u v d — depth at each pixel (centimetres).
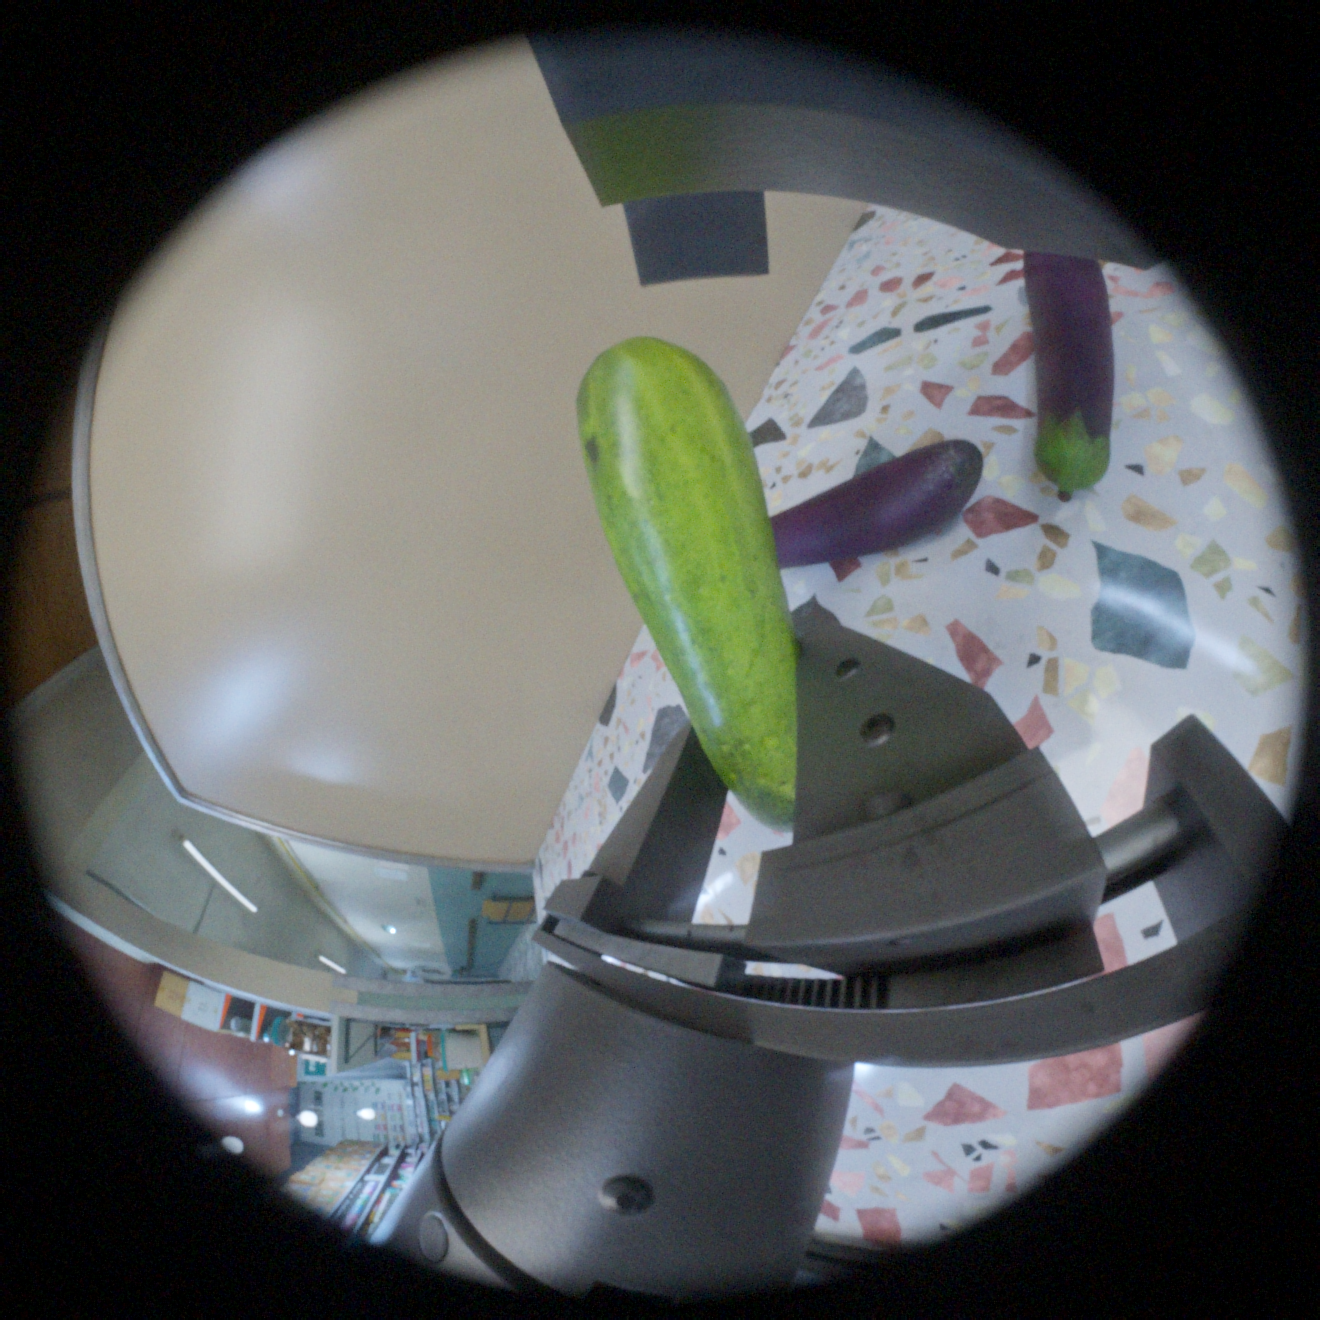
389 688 33.1
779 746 8.3
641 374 5.0
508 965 418.5
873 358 15.4
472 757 43.2
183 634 15.6
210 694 20.7
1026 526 8.0
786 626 7.8
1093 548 5.3
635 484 6.0
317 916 180.0
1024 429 7.2
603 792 39.6
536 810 54.4
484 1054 44.5
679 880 7.7
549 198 10.0
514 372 21.0
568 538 32.1
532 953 290.3
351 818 41.2
